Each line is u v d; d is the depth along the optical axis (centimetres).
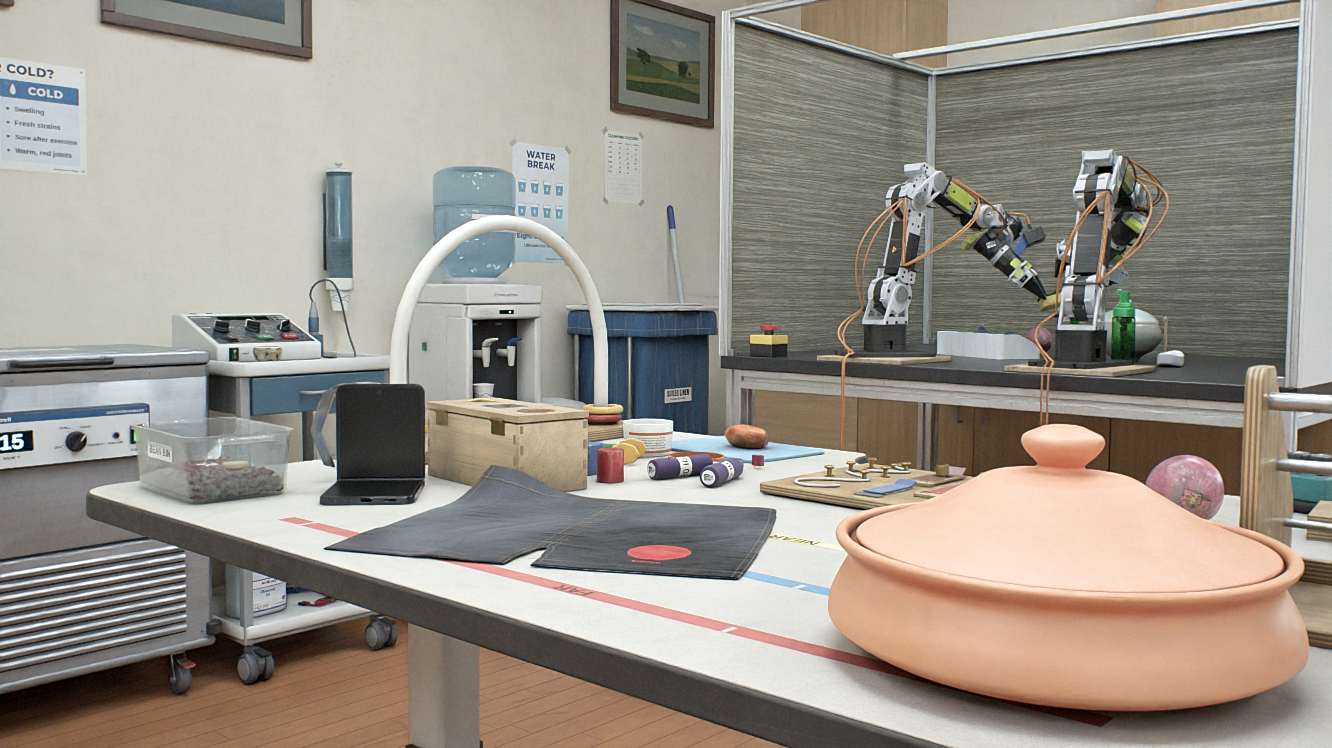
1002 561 65.4
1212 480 114.9
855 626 70.0
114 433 257.8
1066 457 71.9
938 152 361.0
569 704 274.7
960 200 280.2
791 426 431.8
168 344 325.4
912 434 397.8
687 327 423.3
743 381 288.6
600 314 186.2
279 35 345.1
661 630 80.4
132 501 127.4
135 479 265.7
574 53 436.3
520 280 421.6
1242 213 302.3
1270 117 296.8
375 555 102.4
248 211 341.5
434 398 368.5
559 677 293.8
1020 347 285.8
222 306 336.8
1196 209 310.0
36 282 298.8
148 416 263.8
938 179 275.0
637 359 412.3
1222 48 303.9
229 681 289.2
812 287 320.0
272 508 123.9
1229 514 123.9
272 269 348.1
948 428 388.6
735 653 75.5
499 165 411.7
